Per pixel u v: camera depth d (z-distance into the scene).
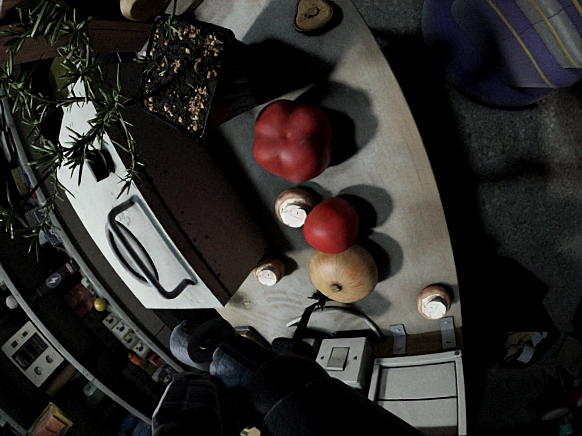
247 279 0.415
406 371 0.278
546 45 0.226
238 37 0.209
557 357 0.983
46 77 0.904
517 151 0.676
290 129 0.181
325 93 0.216
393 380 0.277
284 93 0.229
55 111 0.987
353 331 0.390
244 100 0.200
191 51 0.132
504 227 0.843
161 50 0.137
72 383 0.746
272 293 0.410
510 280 0.755
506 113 0.630
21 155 0.605
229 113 0.186
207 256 0.245
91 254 0.863
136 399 1.008
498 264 0.861
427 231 0.250
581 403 0.616
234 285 0.265
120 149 0.186
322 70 0.204
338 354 0.344
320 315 0.396
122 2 0.121
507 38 0.301
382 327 0.359
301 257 0.340
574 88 0.426
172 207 0.224
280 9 0.180
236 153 0.289
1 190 0.667
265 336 0.511
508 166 0.721
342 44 0.184
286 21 0.186
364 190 0.255
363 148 0.232
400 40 0.661
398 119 0.204
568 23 0.142
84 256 0.831
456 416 0.182
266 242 0.337
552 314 0.900
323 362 0.343
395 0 0.581
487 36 0.366
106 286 0.885
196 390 0.057
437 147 0.817
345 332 0.399
